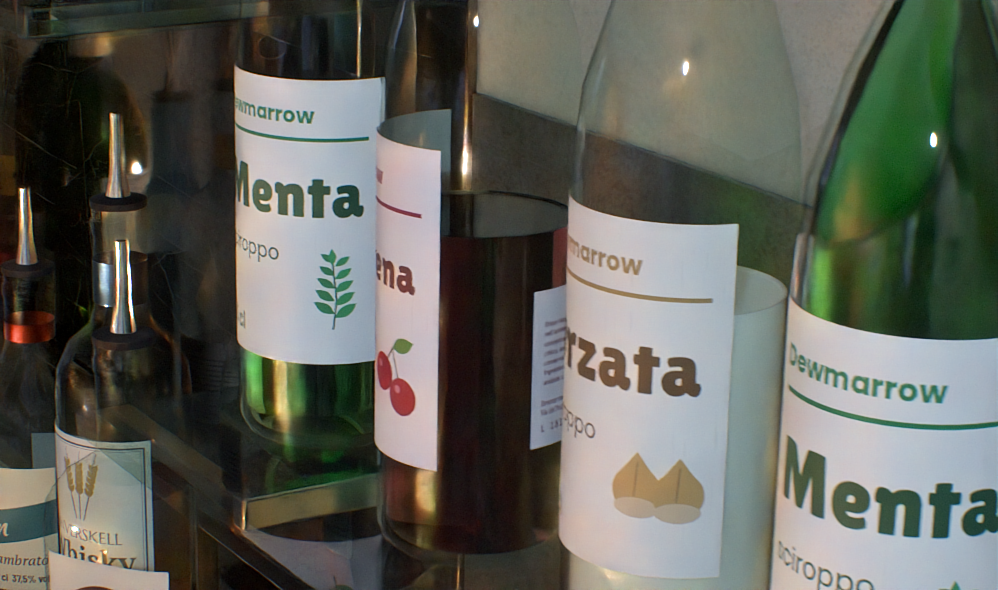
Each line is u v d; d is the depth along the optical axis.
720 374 0.743
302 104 0.938
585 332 0.756
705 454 0.750
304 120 0.940
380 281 0.855
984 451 0.629
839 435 0.636
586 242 0.748
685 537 0.758
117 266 1.141
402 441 0.858
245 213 0.968
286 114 0.941
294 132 0.942
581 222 0.749
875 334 0.622
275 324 0.969
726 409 0.747
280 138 0.945
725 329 0.739
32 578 1.405
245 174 0.963
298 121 0.940
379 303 0.858
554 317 0.845
